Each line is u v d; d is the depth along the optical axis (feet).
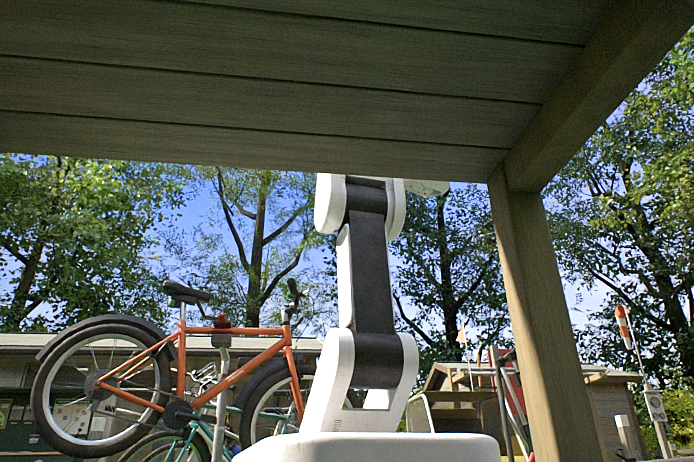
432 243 52.435
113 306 55.097
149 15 2.130
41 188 47.035
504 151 3.042
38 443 23.304
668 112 47.056
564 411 2.459
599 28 2.230
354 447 3.032
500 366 8.558
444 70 2.447
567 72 2.463
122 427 31.322
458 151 3.031
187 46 2.280
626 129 54.577
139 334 6.742
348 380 3.681
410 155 3.055
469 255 49.653
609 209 41.919
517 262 2.834
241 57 2.345
